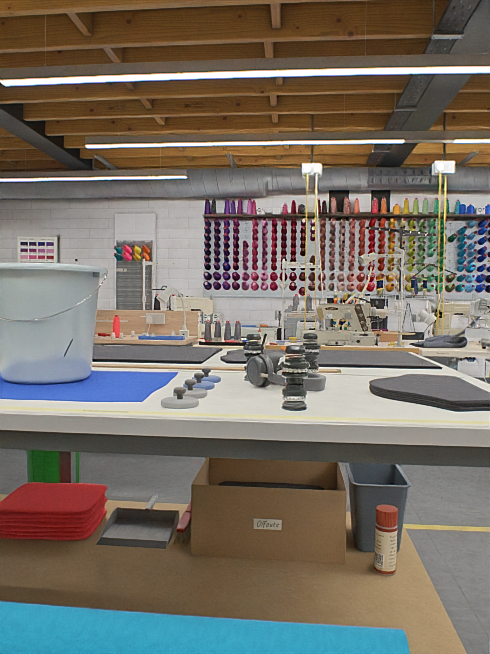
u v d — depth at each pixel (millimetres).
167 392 1114
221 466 2067
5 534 1830
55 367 1186
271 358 1237
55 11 2558
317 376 1207
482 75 3430
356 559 1711
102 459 3569
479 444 836
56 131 4477
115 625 1111
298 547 1691
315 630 1096
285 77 3548
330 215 5403
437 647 1264
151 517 1994
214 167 5641
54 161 5643
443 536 2429
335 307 3797
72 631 1102
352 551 1767
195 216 5734
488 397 980
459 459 915
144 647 1074
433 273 5400
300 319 4488
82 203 5843
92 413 900
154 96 3643
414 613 1408
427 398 996
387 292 5565
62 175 5014
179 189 5378
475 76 3434
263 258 5508
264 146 5061
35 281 1146
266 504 1694
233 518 1706
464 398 967
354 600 1471
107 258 5849
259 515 1697
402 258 4003
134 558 1701
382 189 5284
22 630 1107
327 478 2031
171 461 3548
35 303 1153
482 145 4875
